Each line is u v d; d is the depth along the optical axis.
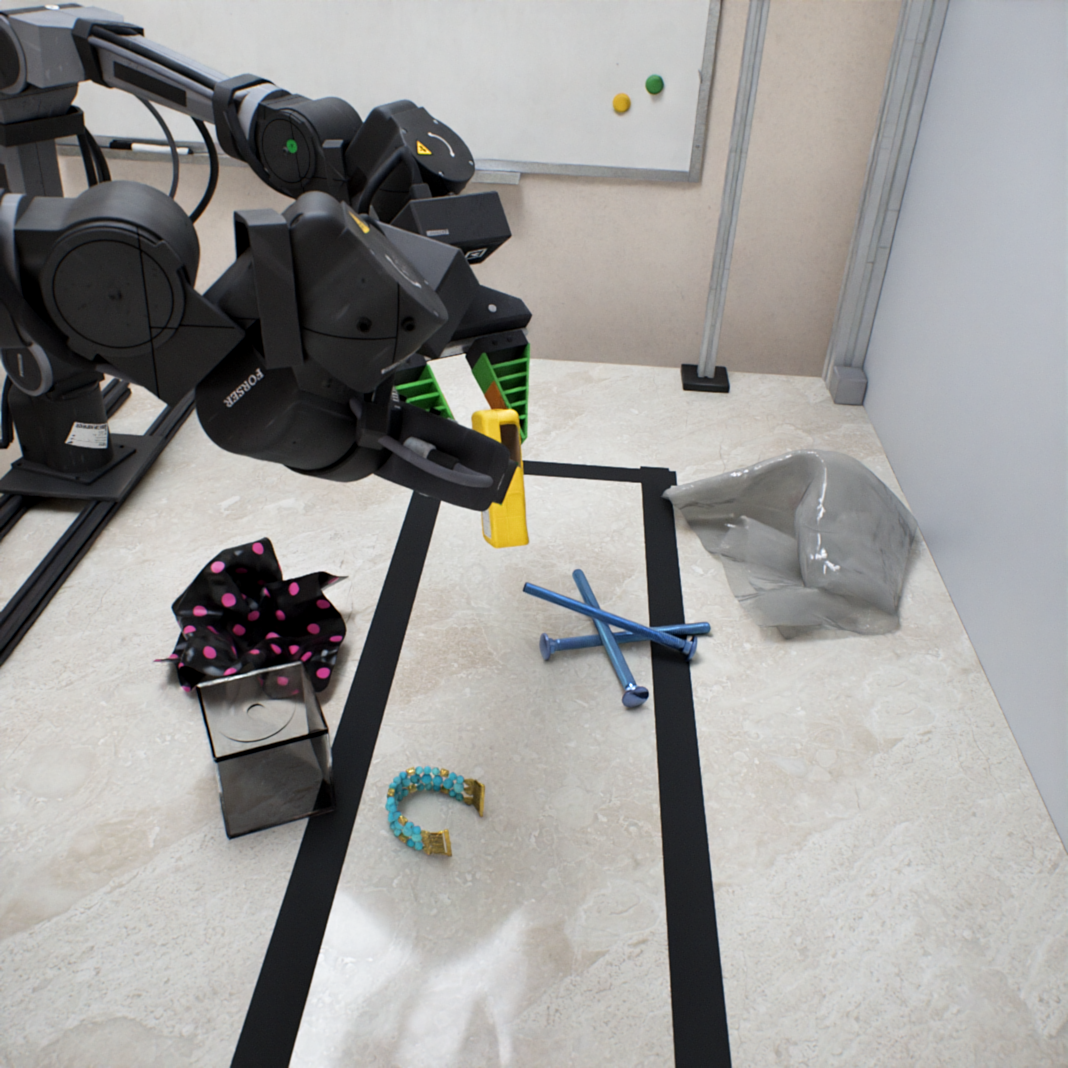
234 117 0.722
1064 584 0.761
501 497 0.537
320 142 0.711
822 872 0.707
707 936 0.661
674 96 1.676
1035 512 0.816
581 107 1.694
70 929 0.646
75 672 0.842
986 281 0.947
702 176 1.753
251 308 0.412
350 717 0.812
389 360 0.431
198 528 1.024
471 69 1.674
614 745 0.800
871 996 0.631
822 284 1.841
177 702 0.818
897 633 0.932
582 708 0.833
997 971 0.649
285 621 0.874
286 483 1.102
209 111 0.745
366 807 0.738
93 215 0.383
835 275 1.831
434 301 0.443
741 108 1.163
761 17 1.113
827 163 1.728
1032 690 0.800
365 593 0.947
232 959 0.634
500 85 1.684
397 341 0.424
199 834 0.712
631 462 1.173
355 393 0.458
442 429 0.502
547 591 0.878
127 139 1.766
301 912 0.663
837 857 0.719
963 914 0.684
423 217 0.638
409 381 0.704
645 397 1.315
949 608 0.967
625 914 0.673
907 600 0.974
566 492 1.112
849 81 1.657
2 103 0.827
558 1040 0.599
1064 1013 0.627
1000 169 0.933
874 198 1.218
